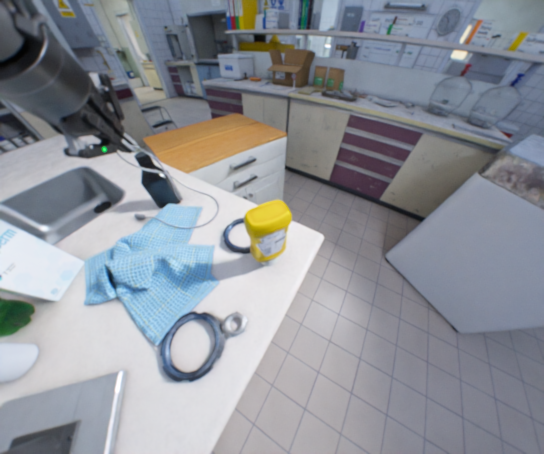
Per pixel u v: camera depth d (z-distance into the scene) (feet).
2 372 0.574
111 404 0.596
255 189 3.842
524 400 2.517
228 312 0.902
